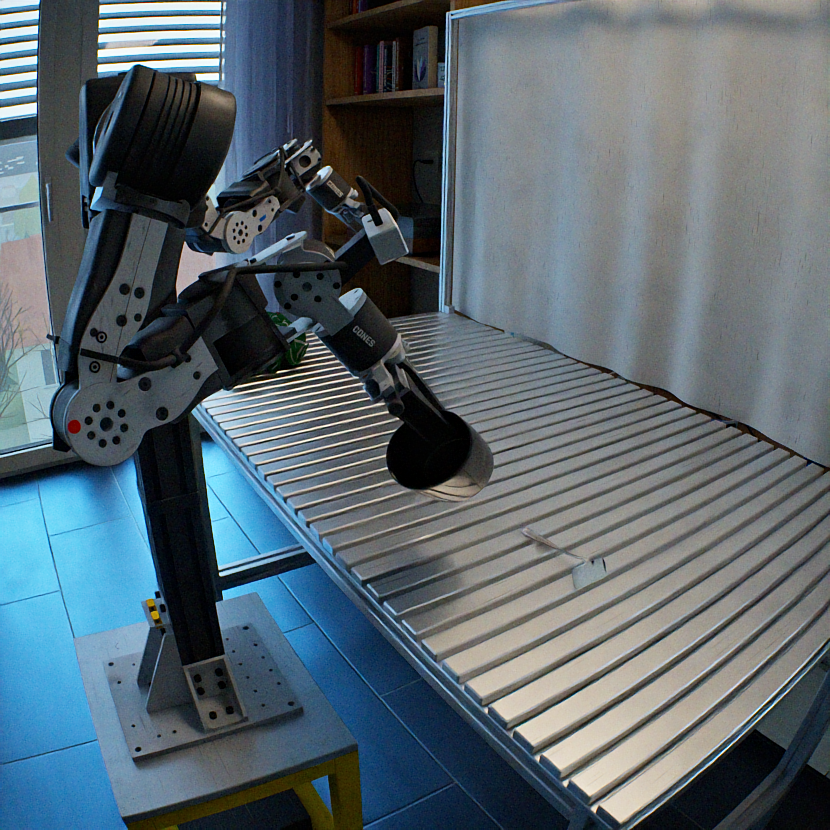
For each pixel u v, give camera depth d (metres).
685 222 1.067
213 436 1.103
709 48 0.912
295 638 1.644
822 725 0.880
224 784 0.711
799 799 1.093
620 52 1.066
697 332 1.081
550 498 0.827
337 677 1.521
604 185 1.181
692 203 1.043
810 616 0.590
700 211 1.026
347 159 2.432
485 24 1.326
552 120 1.262
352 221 1.150
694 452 0.952
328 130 2.347
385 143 2.493
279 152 0.951
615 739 0.477
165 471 0.703
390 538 0.741
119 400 0.443
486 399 1.132
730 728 0.468
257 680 0.874
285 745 0.780
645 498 0.825
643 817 0.410
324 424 1.021
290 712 0.826
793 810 1.069
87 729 1.284
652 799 0.413
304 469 0.886
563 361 1.322
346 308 0.561
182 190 0.462
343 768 0.797
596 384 1.205
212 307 0.456
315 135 2.480
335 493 0.830
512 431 1.010
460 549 0.734
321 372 1.234
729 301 1.020
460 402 1.112
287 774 0.749
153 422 0.461
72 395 0.437
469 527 0.779
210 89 0.453
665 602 0.644
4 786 1.084
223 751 0.761
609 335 1.269
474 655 0.569
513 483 0.862
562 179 1.280
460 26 1.405
